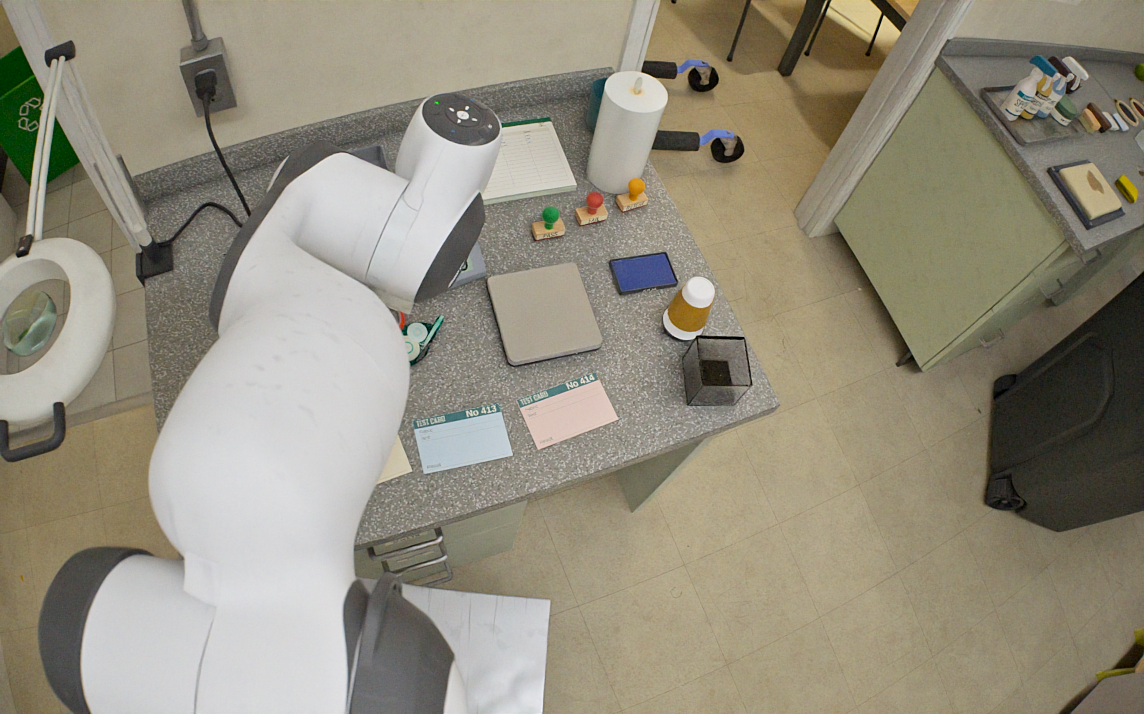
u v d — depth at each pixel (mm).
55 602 225
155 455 246
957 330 1808
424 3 977
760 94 2664
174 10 785
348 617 252
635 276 1092
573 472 938
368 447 298
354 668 239
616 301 1076
